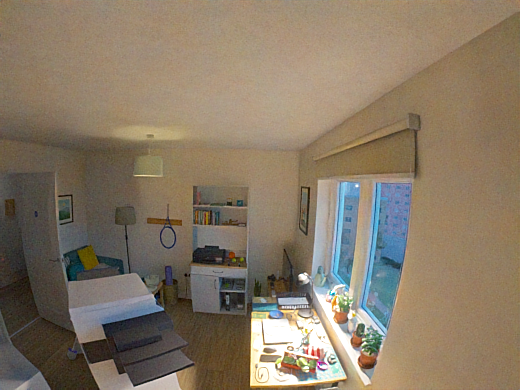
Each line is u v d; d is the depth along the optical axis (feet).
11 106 2.495
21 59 1.386
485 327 1.168
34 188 5.702
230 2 1.486
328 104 4.089
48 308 6.013
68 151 8.807
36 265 5.883
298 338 5.098
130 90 3.266
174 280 10.859
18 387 1.271
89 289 3.917
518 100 0.946
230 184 10.862
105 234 10.726
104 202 10.613
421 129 2.395
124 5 1.282
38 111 3.231
